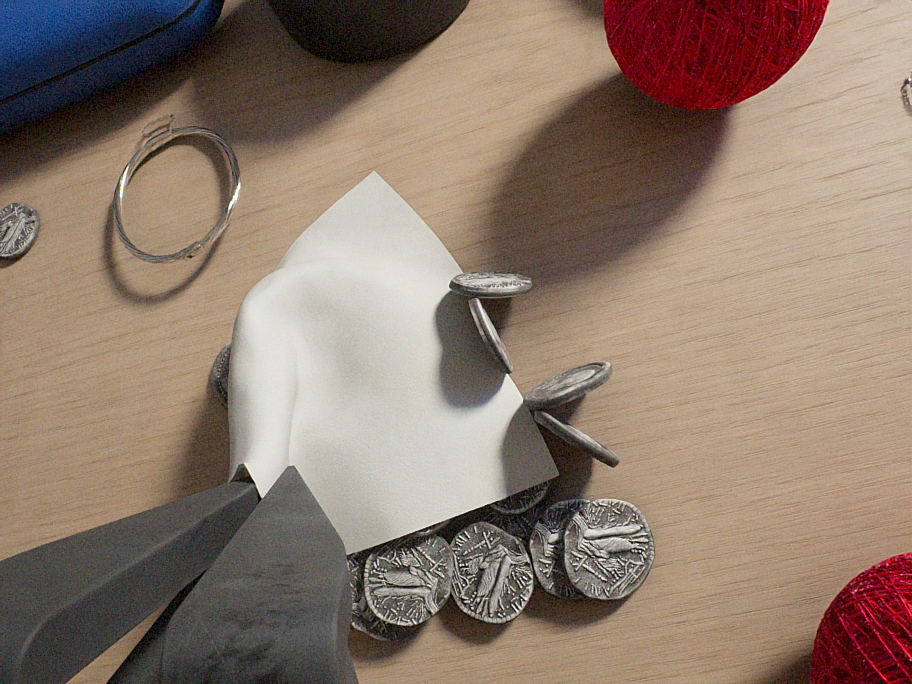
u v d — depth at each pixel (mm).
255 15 254
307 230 213
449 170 209
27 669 66
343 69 233
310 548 87
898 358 159
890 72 183
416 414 170
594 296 183
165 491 196
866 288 166
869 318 164
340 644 68
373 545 163
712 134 191
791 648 145
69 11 222
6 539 205
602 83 205
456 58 223
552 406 155
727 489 159
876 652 106
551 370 180
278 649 65
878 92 182
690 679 148
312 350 183
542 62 213
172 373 209
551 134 204
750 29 147
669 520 160
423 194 208
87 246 236
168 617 109
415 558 163
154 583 90
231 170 222
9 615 69
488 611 159
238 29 254
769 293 172
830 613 125
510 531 165
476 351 181
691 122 194
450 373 175
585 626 157
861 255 169
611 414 172
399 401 172
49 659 69
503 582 159
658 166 192
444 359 176
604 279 184
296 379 172
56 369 221
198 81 250
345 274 183
